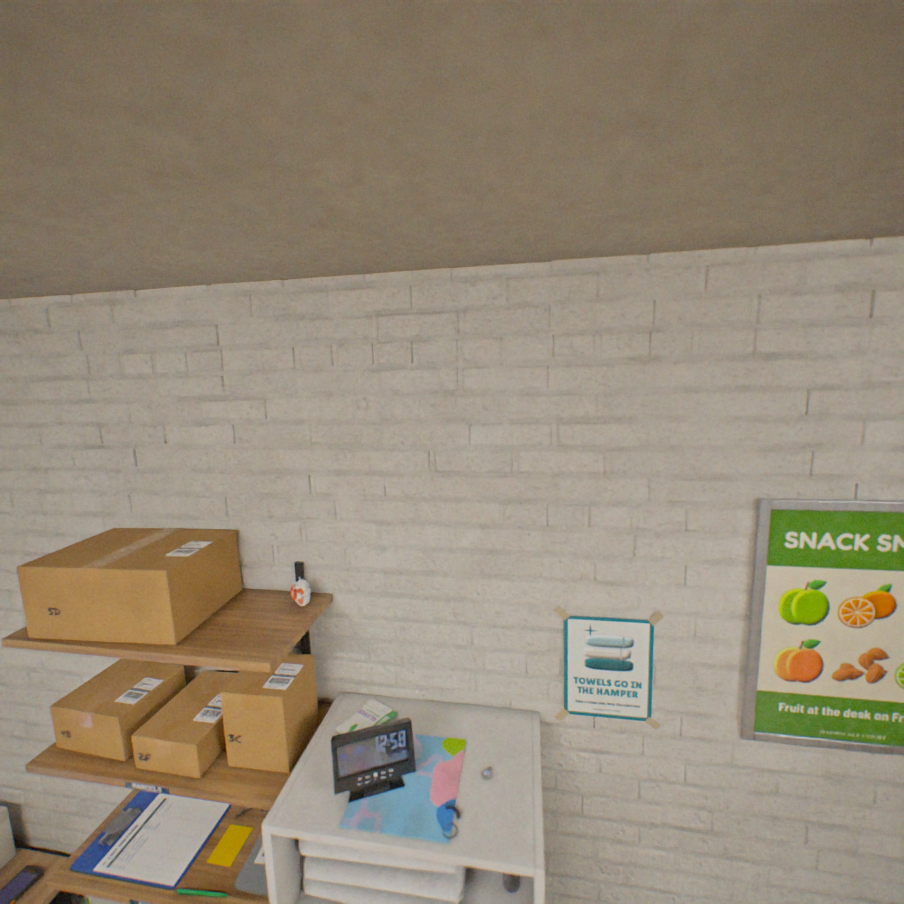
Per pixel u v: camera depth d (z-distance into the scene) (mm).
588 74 371
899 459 938
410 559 1165
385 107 409
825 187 624
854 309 913
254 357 1156
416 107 410
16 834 1583
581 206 670
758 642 1030
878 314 906
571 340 1014
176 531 1218
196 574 1063
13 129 427
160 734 1058
